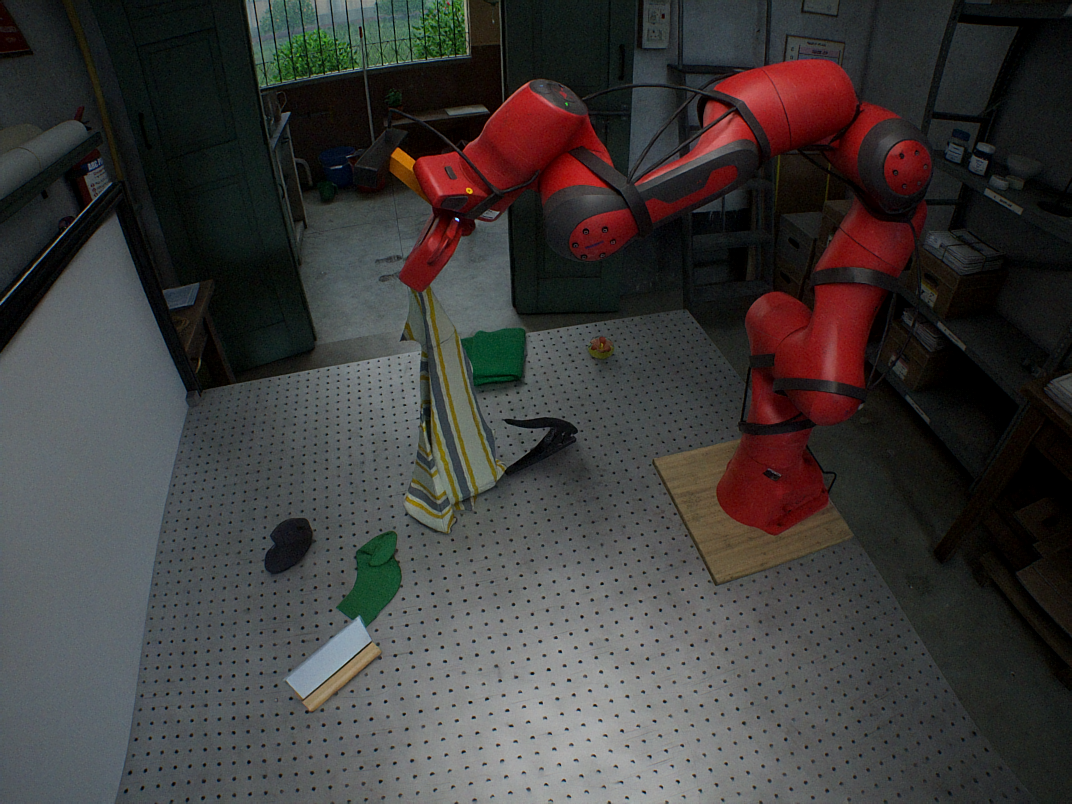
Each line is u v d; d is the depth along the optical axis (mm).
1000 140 1851
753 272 2989
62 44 1506
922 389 2246
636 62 2267
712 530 1011
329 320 2912
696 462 1136
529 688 817
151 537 977
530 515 1068
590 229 624
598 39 2065
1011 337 1899
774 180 2479
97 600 734
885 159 573
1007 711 1304
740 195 2811
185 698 767
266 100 3048
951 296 1914
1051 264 1738
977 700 1338
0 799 500
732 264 3077
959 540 1629
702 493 1076
